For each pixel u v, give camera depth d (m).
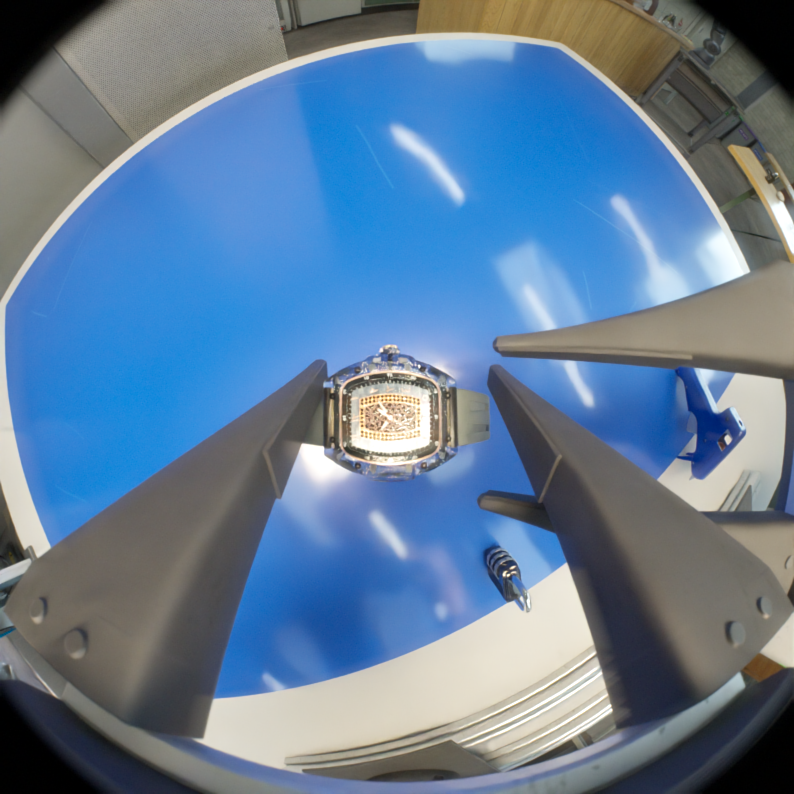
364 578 0.262
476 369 0.276
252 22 0.193
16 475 0.226
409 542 0.266
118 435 0.250
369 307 0.272
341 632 0.257
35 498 0.229
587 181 0.297
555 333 0.081
